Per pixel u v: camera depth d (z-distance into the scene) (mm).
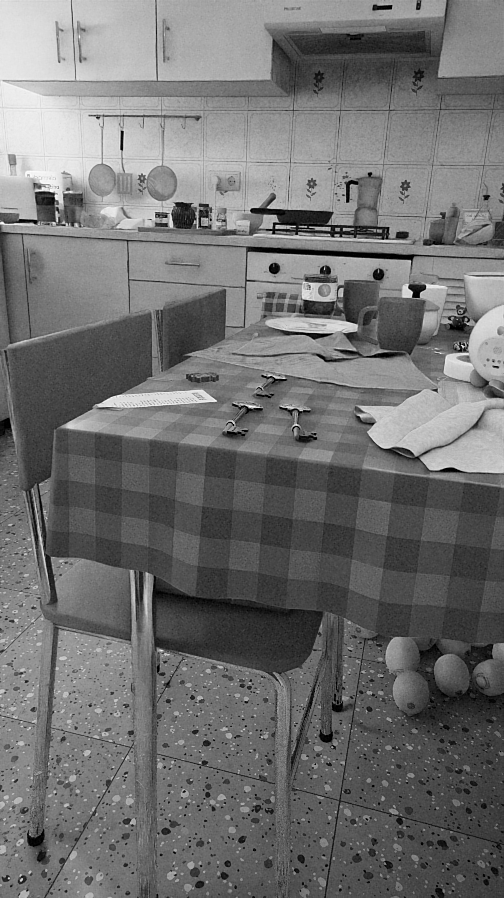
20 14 2564
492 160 2584
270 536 621
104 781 1149
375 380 904
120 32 2487
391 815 1108
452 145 2603
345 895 976
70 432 651
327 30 2232
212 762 1197
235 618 864
